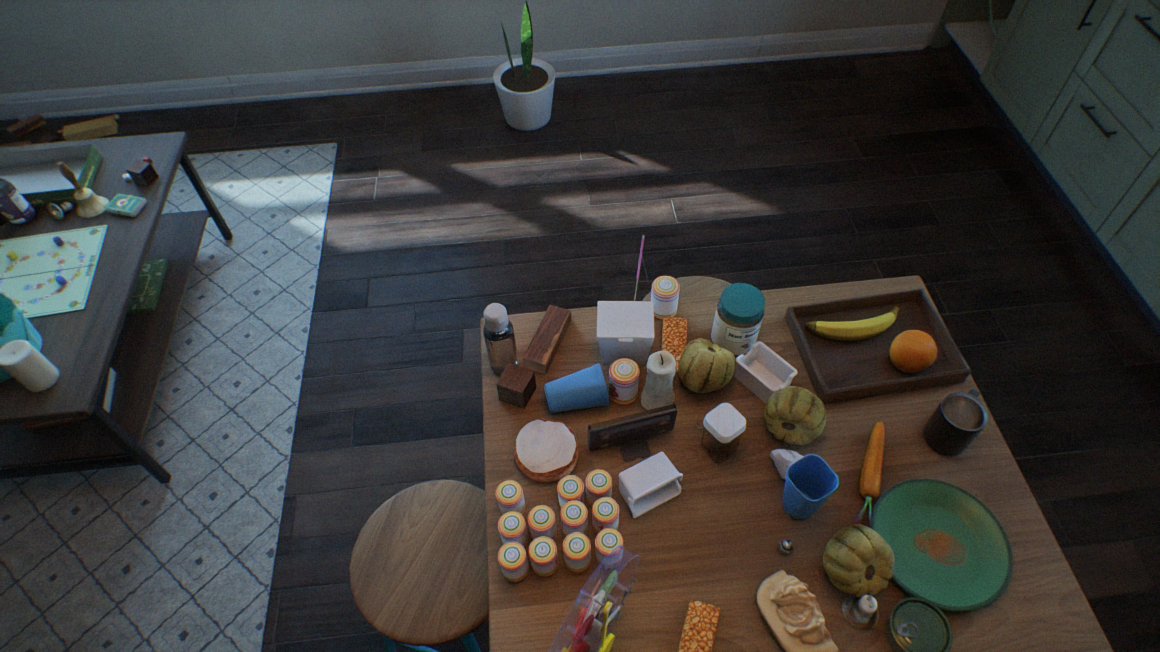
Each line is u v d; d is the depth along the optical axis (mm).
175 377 2193
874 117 2920
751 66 3145
